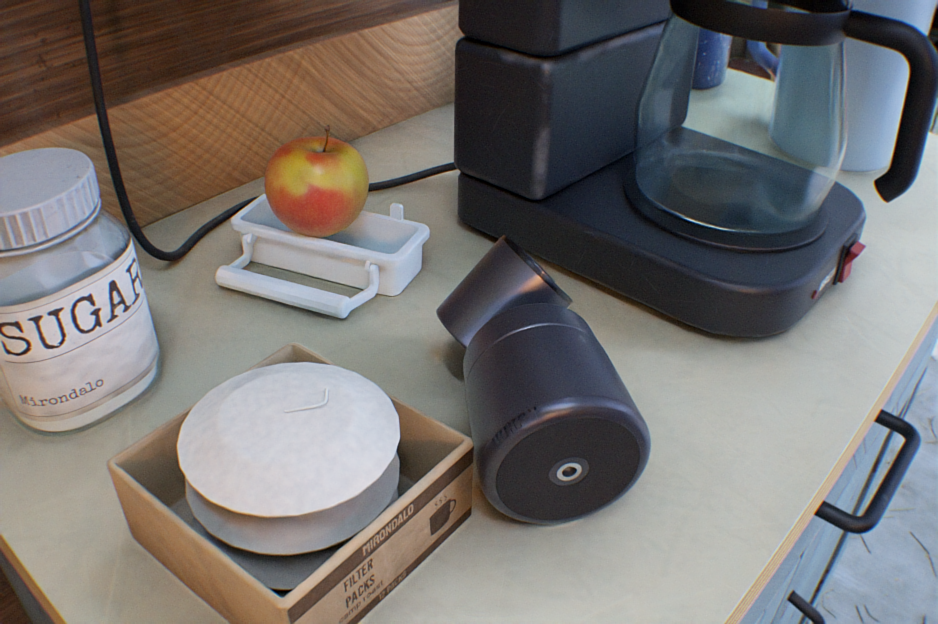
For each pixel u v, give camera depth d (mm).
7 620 608
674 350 451
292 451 295
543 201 505
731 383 428
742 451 387
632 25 496
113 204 530
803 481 370
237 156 593
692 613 312
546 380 320
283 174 461
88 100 501
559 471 327
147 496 299
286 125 616
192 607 311
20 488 357
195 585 309
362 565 292
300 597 267
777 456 384
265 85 585
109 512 349
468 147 515
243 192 599
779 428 400
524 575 328
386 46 659
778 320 446
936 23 1956
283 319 470
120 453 316
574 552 338
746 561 333
